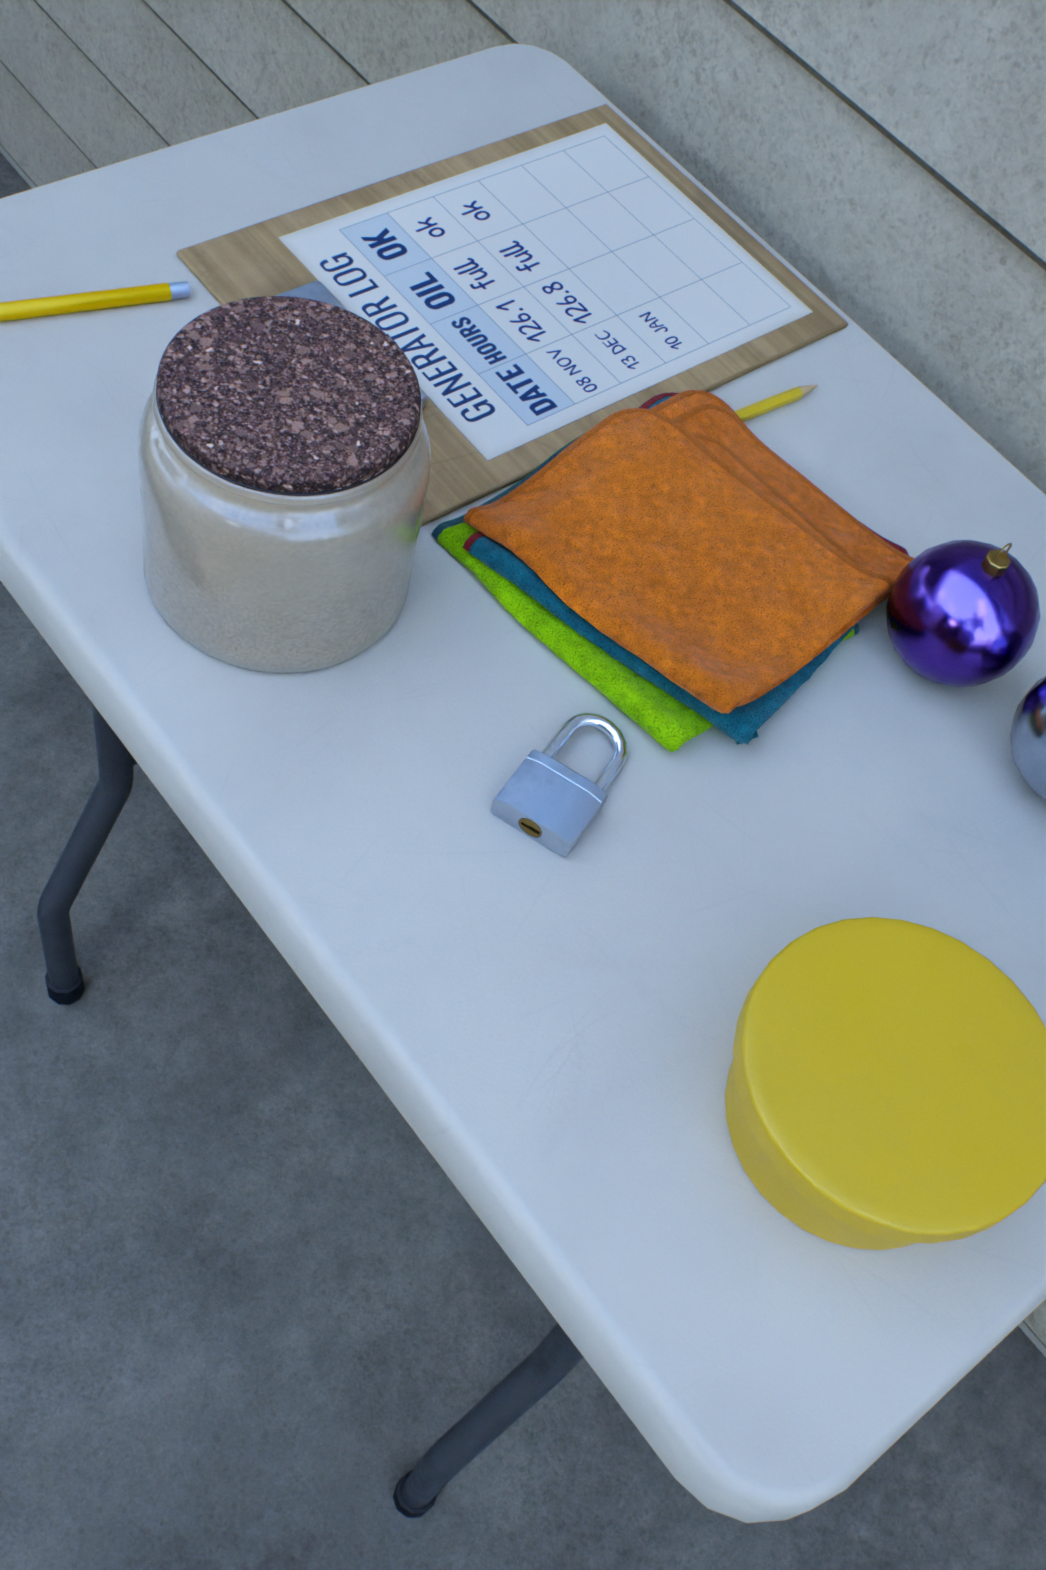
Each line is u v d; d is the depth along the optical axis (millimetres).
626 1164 620
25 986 1388
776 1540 1250
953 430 885
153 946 1429
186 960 1427
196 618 694
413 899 667
